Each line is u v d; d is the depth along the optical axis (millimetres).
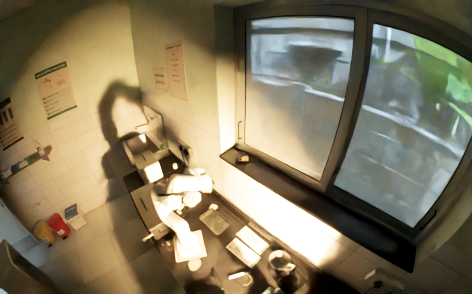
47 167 1389
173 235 1009
